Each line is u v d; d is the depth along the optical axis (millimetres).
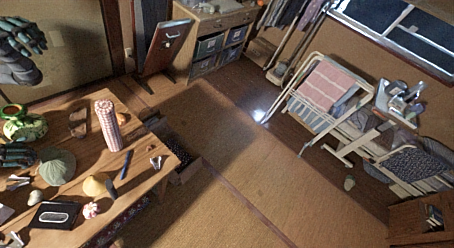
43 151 634
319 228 1624
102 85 1886
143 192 755
